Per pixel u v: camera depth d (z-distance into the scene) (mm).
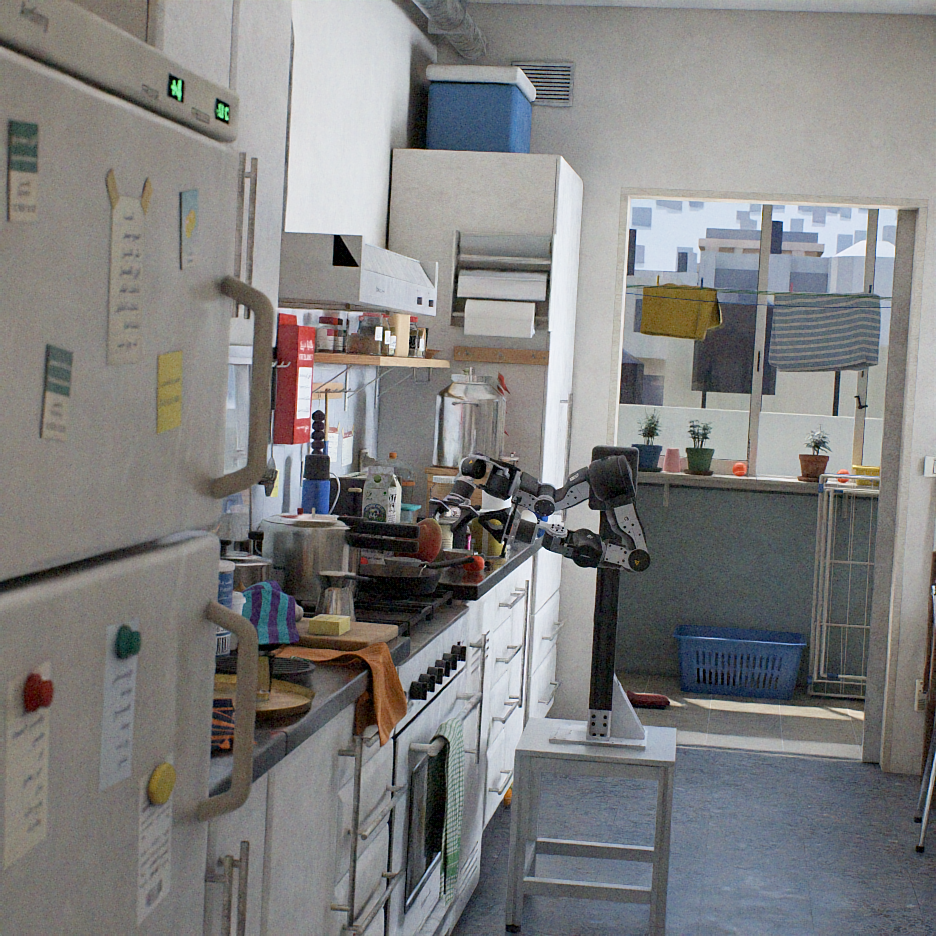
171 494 1855
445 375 6380
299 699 2936
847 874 5533
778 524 8861
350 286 3687
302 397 5029
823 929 4966
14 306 1432
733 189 7007
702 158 7018
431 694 4123
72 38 1528
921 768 6813
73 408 1571
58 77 1496
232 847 2519
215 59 3076
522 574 5696
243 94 3252
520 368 6341
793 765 7053
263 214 3432
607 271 7090
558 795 6349
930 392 6936
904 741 7009
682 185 7034
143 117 1703
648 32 7026
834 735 7694
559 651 7184
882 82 6909
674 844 5775
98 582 1660
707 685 8527
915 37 6885
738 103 6989
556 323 6414
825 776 6887
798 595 8862
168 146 1778
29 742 1518
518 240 6315
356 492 5488
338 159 5606
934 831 6127
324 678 3162
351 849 3170
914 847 5901
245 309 3230
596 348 7110
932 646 6504
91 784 1674
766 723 7879
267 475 4688
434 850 4062
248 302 1980
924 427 6945
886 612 7135
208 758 2046
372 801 3500
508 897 4779
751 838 5902
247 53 3261
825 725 7907
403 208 6374
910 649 6990
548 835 5801
